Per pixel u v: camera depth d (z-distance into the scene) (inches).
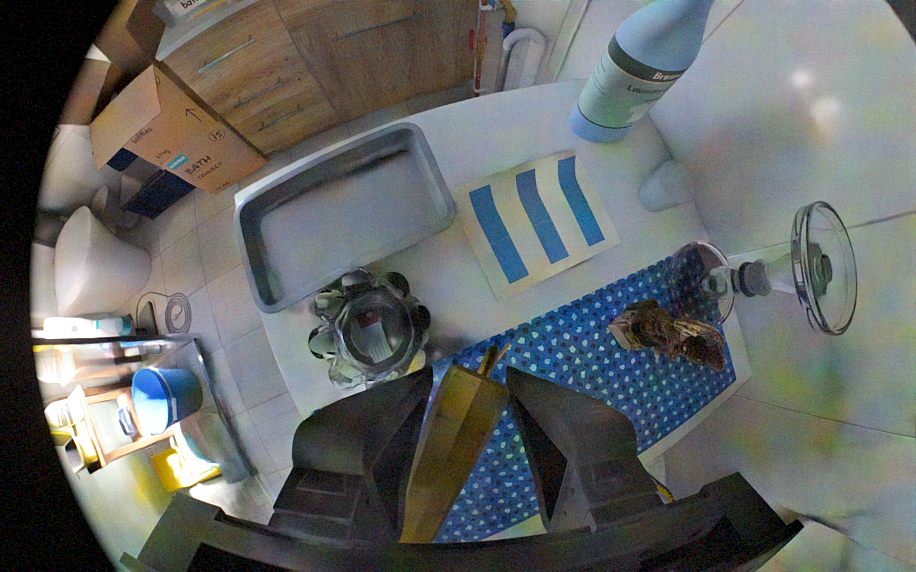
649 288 13.70
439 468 3.98
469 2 27.92
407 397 3.53
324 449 2.03
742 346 15.27
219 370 32.49
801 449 14.32
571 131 13.71
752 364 17.24
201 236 33.12
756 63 9.36
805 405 13.57
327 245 10.42
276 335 9.62
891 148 5.84
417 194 11.52
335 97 32.81
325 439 2.09
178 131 19.67
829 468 12.11
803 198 10.45
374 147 10.76
